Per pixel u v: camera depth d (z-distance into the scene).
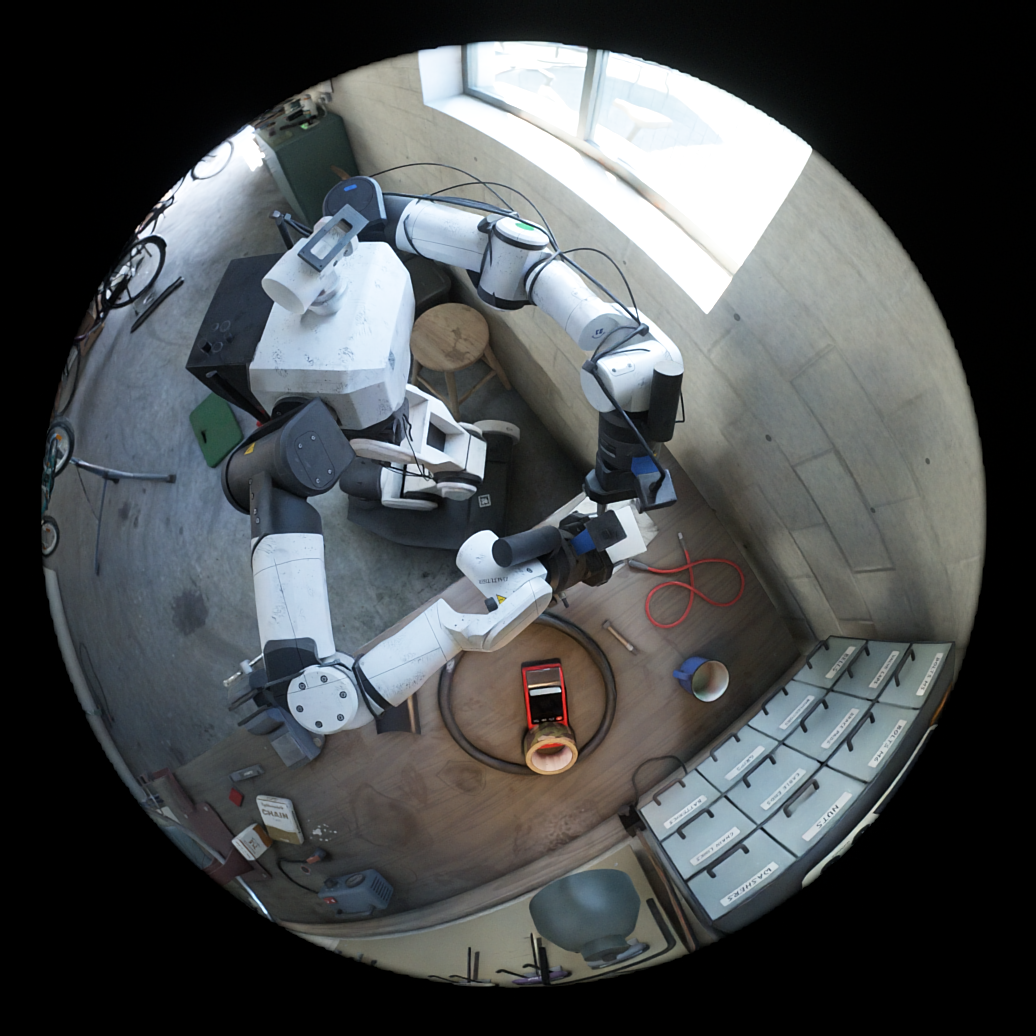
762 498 0.791
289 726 0.720
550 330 1.188
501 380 1.773
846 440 0.502
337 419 0.572
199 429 1.795
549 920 0.260
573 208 0.707
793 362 0.518
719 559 0.849
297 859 0.715
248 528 1.748
